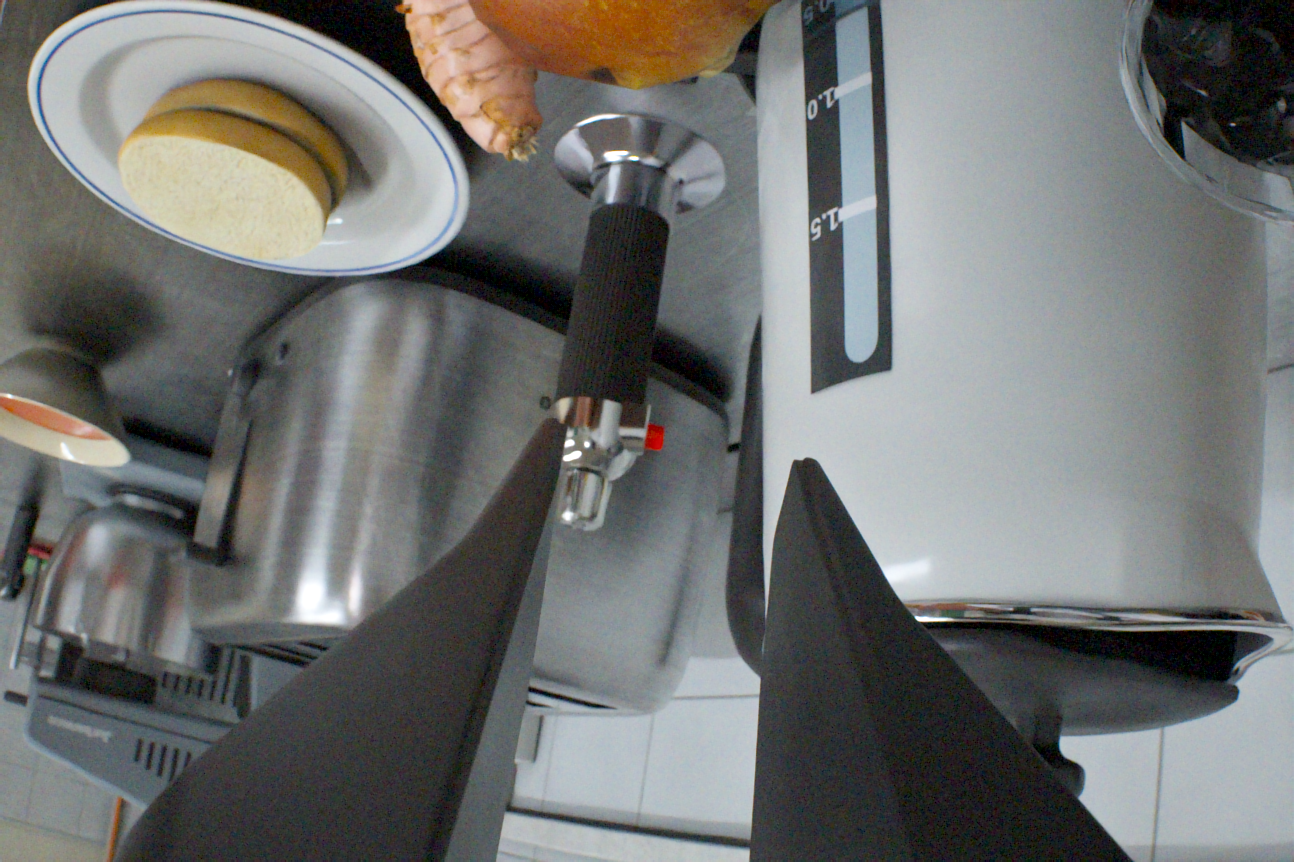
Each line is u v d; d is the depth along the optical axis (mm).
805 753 102
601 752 905
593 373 395
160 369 763
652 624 581
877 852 79
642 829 825
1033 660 198
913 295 223
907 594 208
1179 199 214
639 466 590
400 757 72
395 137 426
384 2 366
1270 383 507
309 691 76
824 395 236
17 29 391
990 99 225
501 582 93
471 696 79
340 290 557
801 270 253
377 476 506
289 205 427
